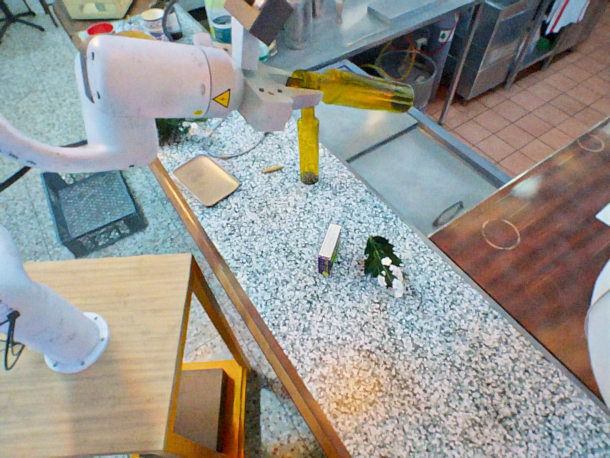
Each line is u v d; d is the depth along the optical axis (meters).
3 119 0.364
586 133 1.050
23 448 0.677
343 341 0.716
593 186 0.936
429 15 1.844
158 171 0.991
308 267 0.812
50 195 2.185
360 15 1.858
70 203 2.307
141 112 0.376
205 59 0.390
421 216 1.183
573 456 0.601
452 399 0.653
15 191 2.383
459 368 0.683
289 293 0.777
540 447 0.609
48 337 0.658
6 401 0.724
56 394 0.730
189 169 0.987
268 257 0.828
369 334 0.723
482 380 0.671
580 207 0.898
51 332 0.657
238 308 0.776
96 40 0.343
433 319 0.738
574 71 3.019
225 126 1.089
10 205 2.316
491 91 2.888
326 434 0.626
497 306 0.751
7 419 0.706
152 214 2.253
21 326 0.604
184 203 0.923
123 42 0.349
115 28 1.436
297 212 0.900
